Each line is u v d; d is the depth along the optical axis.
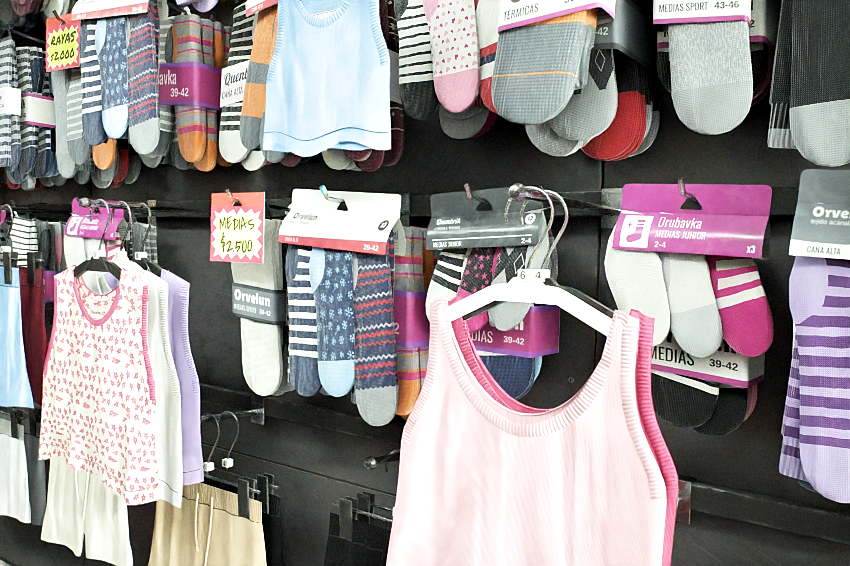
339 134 0.868
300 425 1.240
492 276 0.851
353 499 1.053
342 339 0.940
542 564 0.698
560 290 0.683
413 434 0.783
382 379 0.906
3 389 1.293
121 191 1.533
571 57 0.728
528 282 0.701
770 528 0.820
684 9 0.732
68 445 1.175
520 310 0.828
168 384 1.088
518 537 0.713
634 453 0.645
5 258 1.282
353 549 1.043
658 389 0.773
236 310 1.097
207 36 1.231
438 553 0.769
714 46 0.722
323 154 1.073
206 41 1.230
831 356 0.618
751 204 0.691
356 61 0.850
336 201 0.946
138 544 1.510
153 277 1.103
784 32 0.578
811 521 0.767
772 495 0.819
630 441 0.647
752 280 0.693
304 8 0.894
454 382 0.754
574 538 0.680
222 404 1.304
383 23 1.047
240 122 1.089
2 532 1.842
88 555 1.359
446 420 0.759
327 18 0.873
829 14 0.546
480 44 0.875
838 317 0.615
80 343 1.153
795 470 0.644
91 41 1.211
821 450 0.623
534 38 0.747
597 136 0.824
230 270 1.338
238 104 1.174
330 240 0.947
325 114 0.879
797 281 0.632
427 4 0.911
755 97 0.770
